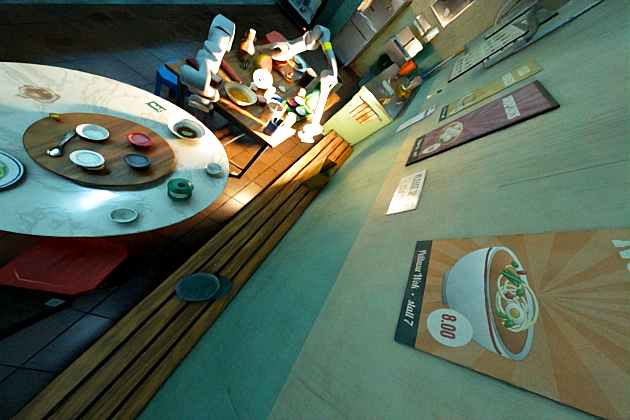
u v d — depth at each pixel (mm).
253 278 1137
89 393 730
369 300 490
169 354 883
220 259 1111
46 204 611
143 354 836
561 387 222
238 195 1728
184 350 916
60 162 622
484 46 1899
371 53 3406
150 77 1579
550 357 243
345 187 1345
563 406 215
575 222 338
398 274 494
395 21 2971
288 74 1448
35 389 904
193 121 900
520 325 282
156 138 798
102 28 1479
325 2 2663
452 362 301
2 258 951
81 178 640
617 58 586
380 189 954
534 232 367
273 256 1208
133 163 687
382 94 2007
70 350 989
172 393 747
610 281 259
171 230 1374
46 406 672
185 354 914
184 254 1378
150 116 849
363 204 947
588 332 239
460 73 1678
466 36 2848
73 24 1381
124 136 738
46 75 694
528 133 585
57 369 952
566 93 613
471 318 325
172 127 857
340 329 480
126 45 1543
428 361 321
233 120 1168
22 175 599
